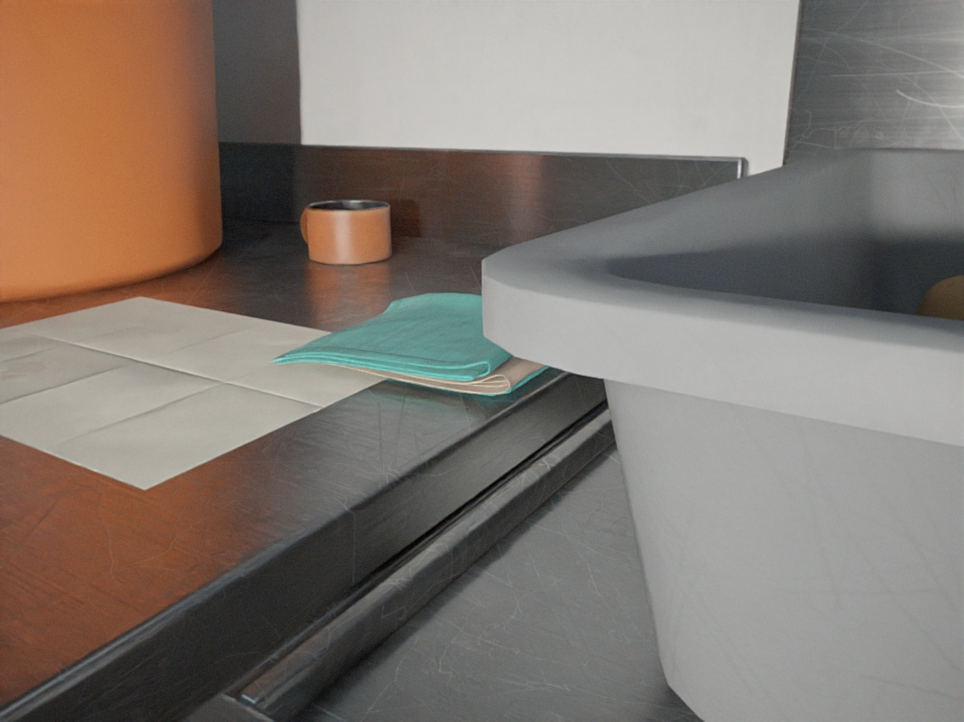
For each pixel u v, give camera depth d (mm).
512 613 260
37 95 581
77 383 441
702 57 727
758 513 163
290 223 1019
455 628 253
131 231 659
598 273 164
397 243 872
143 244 671
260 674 278
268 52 1011
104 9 599
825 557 159
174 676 246
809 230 381
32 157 591
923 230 547
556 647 244
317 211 749
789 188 347
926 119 581
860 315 130
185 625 246
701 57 728
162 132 667
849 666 167
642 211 254
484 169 840
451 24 858
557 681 229
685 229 237
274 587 277
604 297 144
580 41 786
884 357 117
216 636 258
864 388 119
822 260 408
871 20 583
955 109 570
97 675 223
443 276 706
